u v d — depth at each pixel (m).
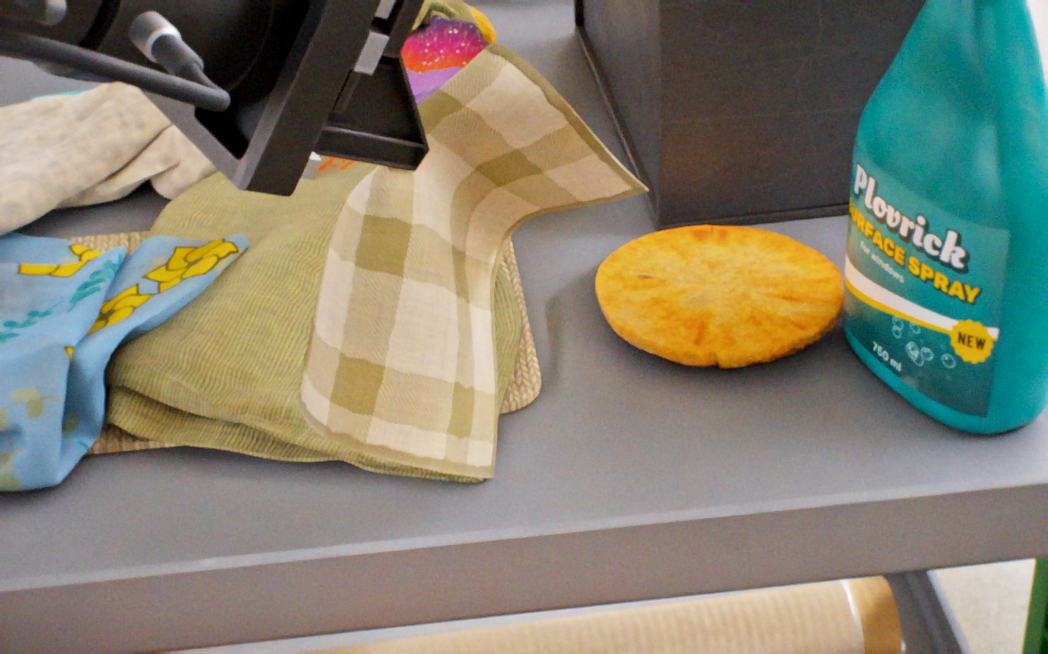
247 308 0.818
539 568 0.702
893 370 0.784
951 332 0.744
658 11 0.844
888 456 0.758
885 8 0.859
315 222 0.863
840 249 0.892
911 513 0.708
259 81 0.579
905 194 0.740
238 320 0.813
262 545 0.727
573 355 0.826
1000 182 0.705
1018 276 0.720
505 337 0.824
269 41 0.570
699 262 0.858
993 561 0.727
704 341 0.803
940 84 0.714
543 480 0.754
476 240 0.732
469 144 0.686
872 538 0.712
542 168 0.705
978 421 0.759
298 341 0.821
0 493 0.760
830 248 0.893
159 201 0.955
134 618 0.692
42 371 0.768
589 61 1.059
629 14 0.943
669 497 0.742
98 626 0.692
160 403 0.788
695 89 0.867
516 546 0.694
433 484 0.754
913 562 0.722
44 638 0.693
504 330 0.827
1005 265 0.716
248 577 0.688
